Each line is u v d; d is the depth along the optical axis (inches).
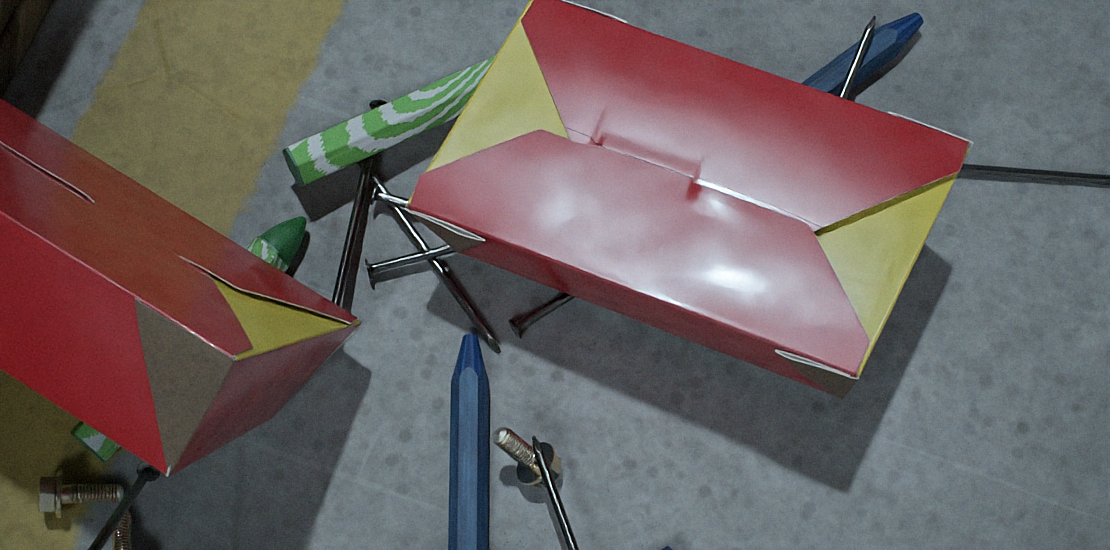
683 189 23.14
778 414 24.64
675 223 22.95
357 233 25.63
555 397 24.73
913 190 23.10
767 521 24.10
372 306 25.22
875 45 26.15
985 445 24.47
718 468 24.36
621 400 24.72
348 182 25.92
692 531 24.05
